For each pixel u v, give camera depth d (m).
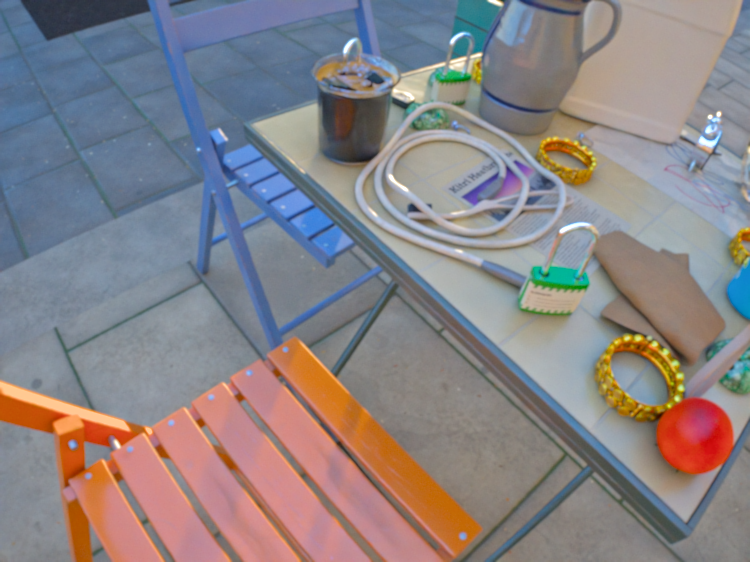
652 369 0.398
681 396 0.358
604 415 0.365
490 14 1.312
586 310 0.435
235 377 0.636
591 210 0.532
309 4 0.909
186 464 0.552
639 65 0.588
